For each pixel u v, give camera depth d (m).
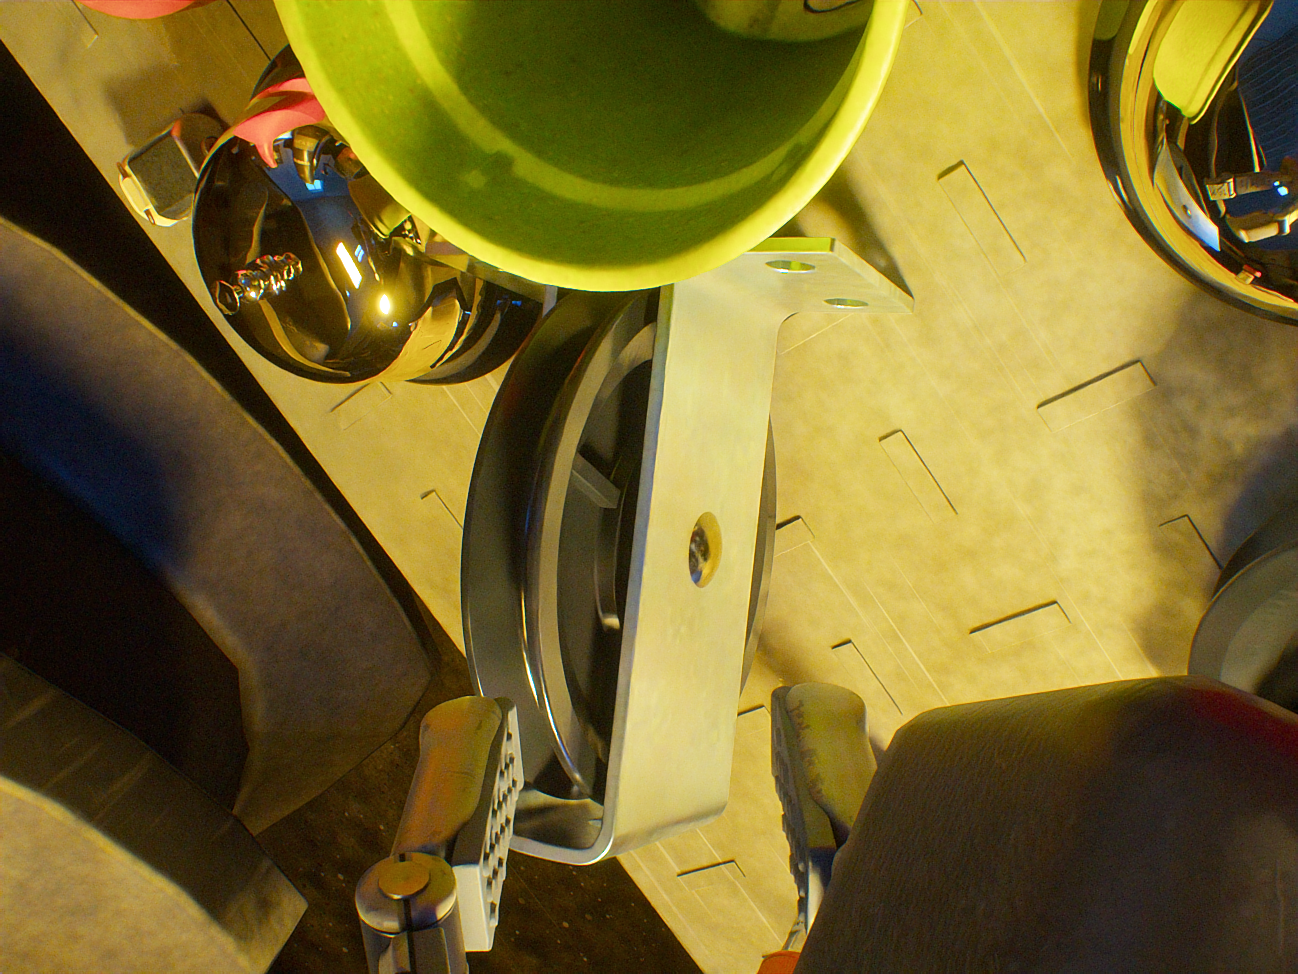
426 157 0.201
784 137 0.192
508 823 0.185
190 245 0.346
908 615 0.298
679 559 0.241
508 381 0.221
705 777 0.259
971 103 0.239
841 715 0.186
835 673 0.316
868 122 0.249
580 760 0.226
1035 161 0.239
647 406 0.231
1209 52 0.179
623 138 0.216
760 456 0.271
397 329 0.275
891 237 0.258
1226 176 0.183
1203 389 0.244
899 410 0.275
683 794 0.251
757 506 0.272
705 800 0.260
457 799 0.173
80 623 0.493
